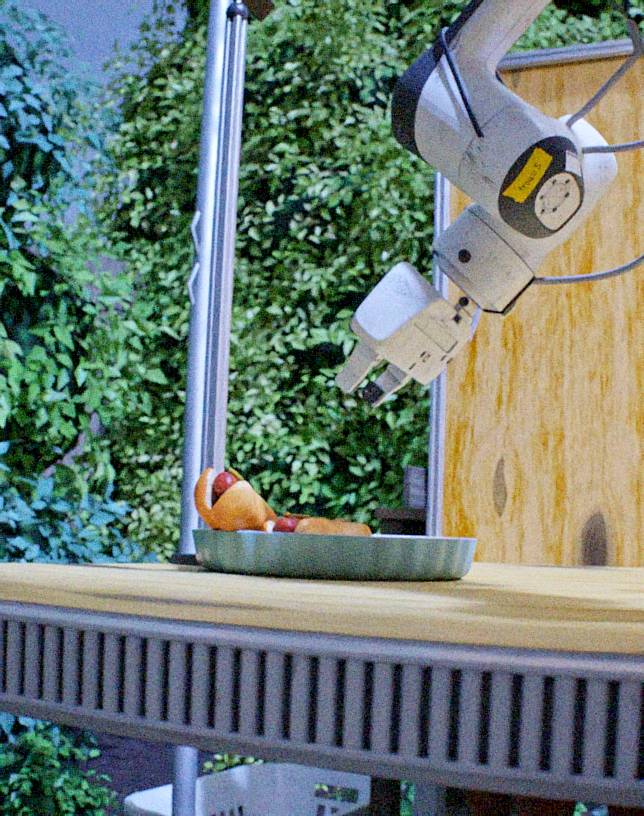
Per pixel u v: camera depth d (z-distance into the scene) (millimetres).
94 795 2417
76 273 3610
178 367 4463
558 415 1798
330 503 3920
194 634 493
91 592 692
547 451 1801
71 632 528
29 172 3515
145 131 5169
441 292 1895
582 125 998
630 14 4397
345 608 654
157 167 5068
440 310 991
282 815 2495
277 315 4227
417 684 442
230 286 1286
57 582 778
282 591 806
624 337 1757
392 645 479
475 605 718
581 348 1789
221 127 1296
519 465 1822
